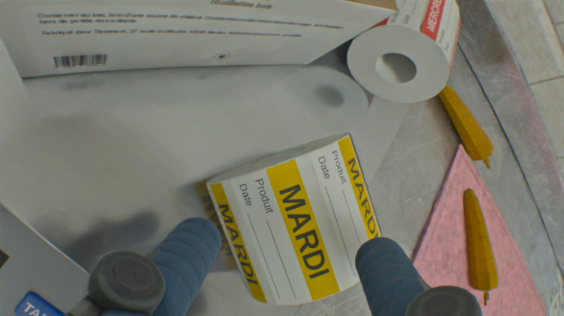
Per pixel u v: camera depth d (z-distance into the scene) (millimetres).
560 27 317
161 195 138
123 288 55
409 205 299
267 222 106
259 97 171
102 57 115
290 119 181
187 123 148
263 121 171
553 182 456
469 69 409
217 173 154
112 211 127
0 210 108
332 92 201
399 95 207
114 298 53
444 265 317
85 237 120
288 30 132
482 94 423
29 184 111
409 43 168
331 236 107
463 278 337
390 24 164
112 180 128
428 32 160
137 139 135
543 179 465
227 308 149
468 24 369
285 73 183
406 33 163
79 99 124
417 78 187
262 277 114
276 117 176
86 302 52
